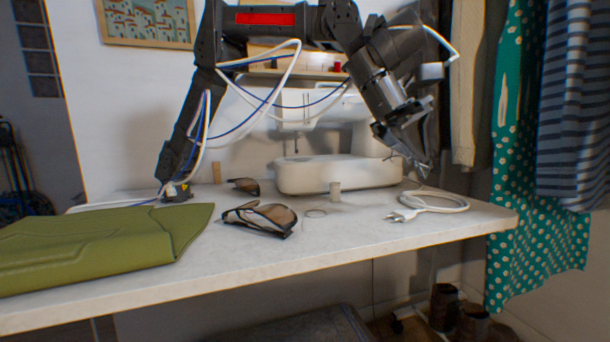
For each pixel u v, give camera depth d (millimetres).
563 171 439
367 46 325
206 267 272
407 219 386
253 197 566
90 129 634
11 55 1820
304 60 767
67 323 1090
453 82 611
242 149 766
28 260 239
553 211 629
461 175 1090
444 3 655
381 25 324
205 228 386
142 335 772
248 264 276
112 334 1023
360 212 443
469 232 373
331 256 300
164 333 794
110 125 646
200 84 436
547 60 443
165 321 788
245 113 750
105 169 661
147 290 238
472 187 1115
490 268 601
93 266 247
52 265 239
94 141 642
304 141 827
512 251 577
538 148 476
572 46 395
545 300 867
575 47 394
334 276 969
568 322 807
